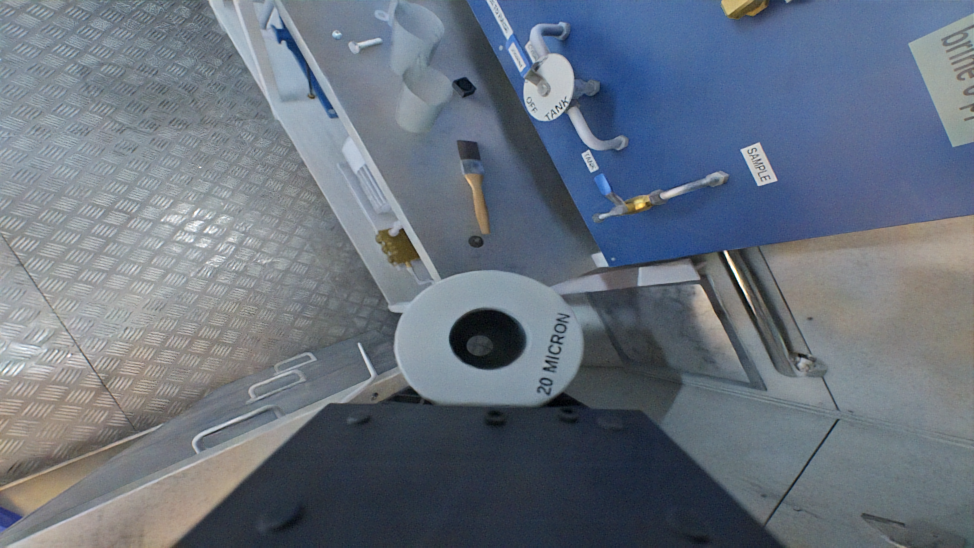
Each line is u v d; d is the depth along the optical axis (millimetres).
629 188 492
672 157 420
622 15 386
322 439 76
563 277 611
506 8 511
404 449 73
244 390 773
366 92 506
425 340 106
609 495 60
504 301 113
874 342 545
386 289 1210
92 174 1001
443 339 107
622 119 448
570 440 78
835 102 286
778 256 596
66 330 924
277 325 1141
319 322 1197
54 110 989
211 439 450
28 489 734
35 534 275
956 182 256
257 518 53
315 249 1232
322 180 1178
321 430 80
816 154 312
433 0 589
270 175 1209
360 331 1251
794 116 311
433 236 514
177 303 1036
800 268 578
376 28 531
